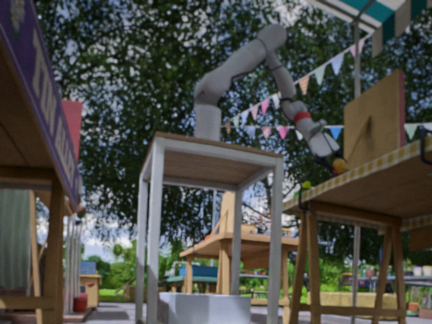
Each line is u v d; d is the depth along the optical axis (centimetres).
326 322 371.2
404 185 128.7
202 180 139.4
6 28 35.4
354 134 176.2
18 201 298.6
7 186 141.4
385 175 120.3
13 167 121.8
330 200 161.0
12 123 87.2
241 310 117.7
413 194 138.6
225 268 291.3
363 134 169.2
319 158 143.0
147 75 625.2
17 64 40.1
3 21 34.4
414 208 160.1
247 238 280.3
